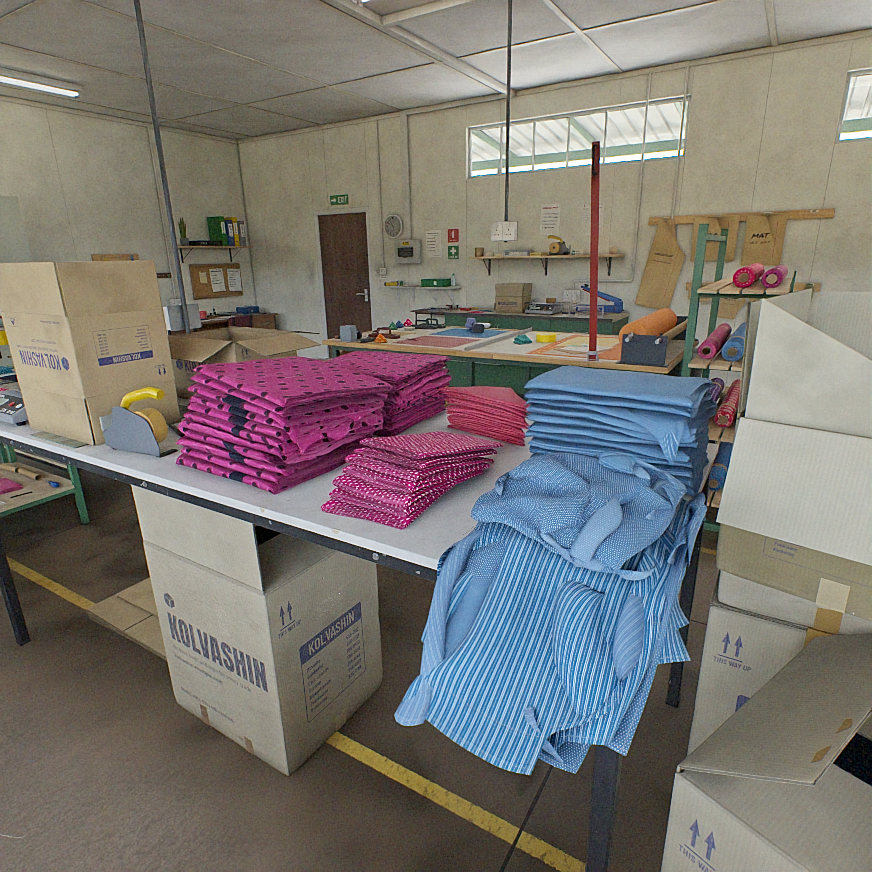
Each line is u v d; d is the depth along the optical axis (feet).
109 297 5.512
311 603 5.416
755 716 3.362
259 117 21.047
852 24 13.336
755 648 4.528
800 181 15.149
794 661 3.903
